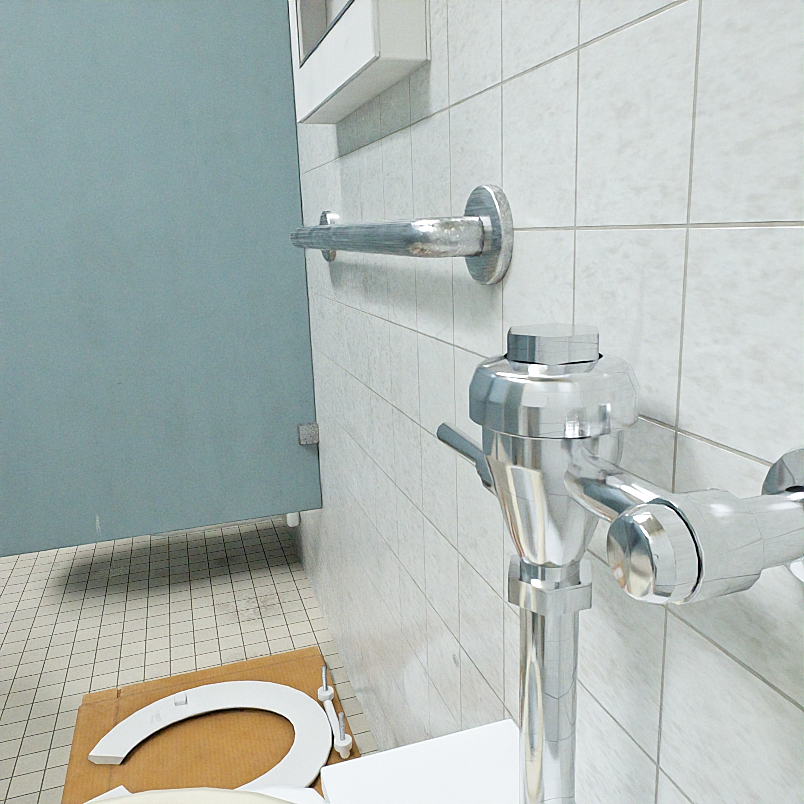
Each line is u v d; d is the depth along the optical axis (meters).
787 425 0.317
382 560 1.053
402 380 0.862
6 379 1.263
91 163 1.232
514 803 0.555
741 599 0.356
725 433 0.354
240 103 1.285
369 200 0.915
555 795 0.425
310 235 0.954
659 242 0.386
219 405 1.389
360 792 0.572
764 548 0.275
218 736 1.259
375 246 0.668
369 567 1.140
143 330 1.316
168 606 1.724
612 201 0.423
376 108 0.845
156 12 1.214
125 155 1.246
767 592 0.339
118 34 1.204
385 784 0.579
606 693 0.489
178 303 1.325
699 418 0.371
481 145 0.584
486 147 0.575
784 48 0.298
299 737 1.226
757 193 0.319
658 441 0.405
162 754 1.220
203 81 1.259
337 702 1.337
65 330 1.276
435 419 0.763
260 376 1.401
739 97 0.323
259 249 1.349
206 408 1.382
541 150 0.494
